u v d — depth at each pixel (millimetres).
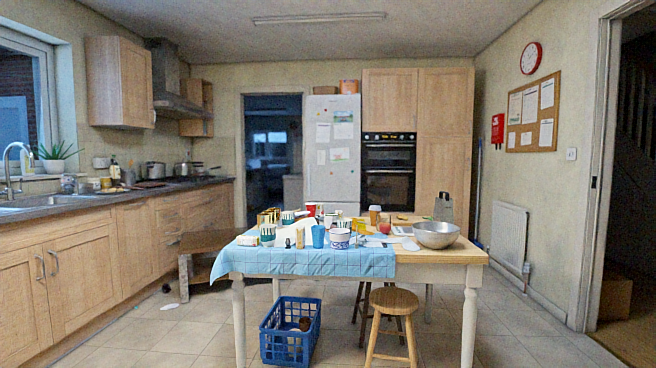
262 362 1614
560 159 2052
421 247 1342
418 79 3060
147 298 2342
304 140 3783
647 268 2741
